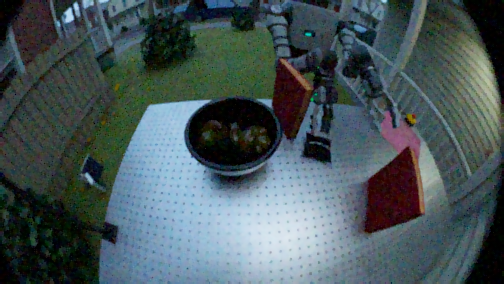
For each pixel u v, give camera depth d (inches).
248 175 16.85
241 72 93.97
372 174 16.15
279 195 15.38
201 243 12.36
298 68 18.54
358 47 11.55
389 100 10.38
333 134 20.47
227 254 11.80
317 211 14.05
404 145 19.01
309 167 17.30
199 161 12.43
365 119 22.87
